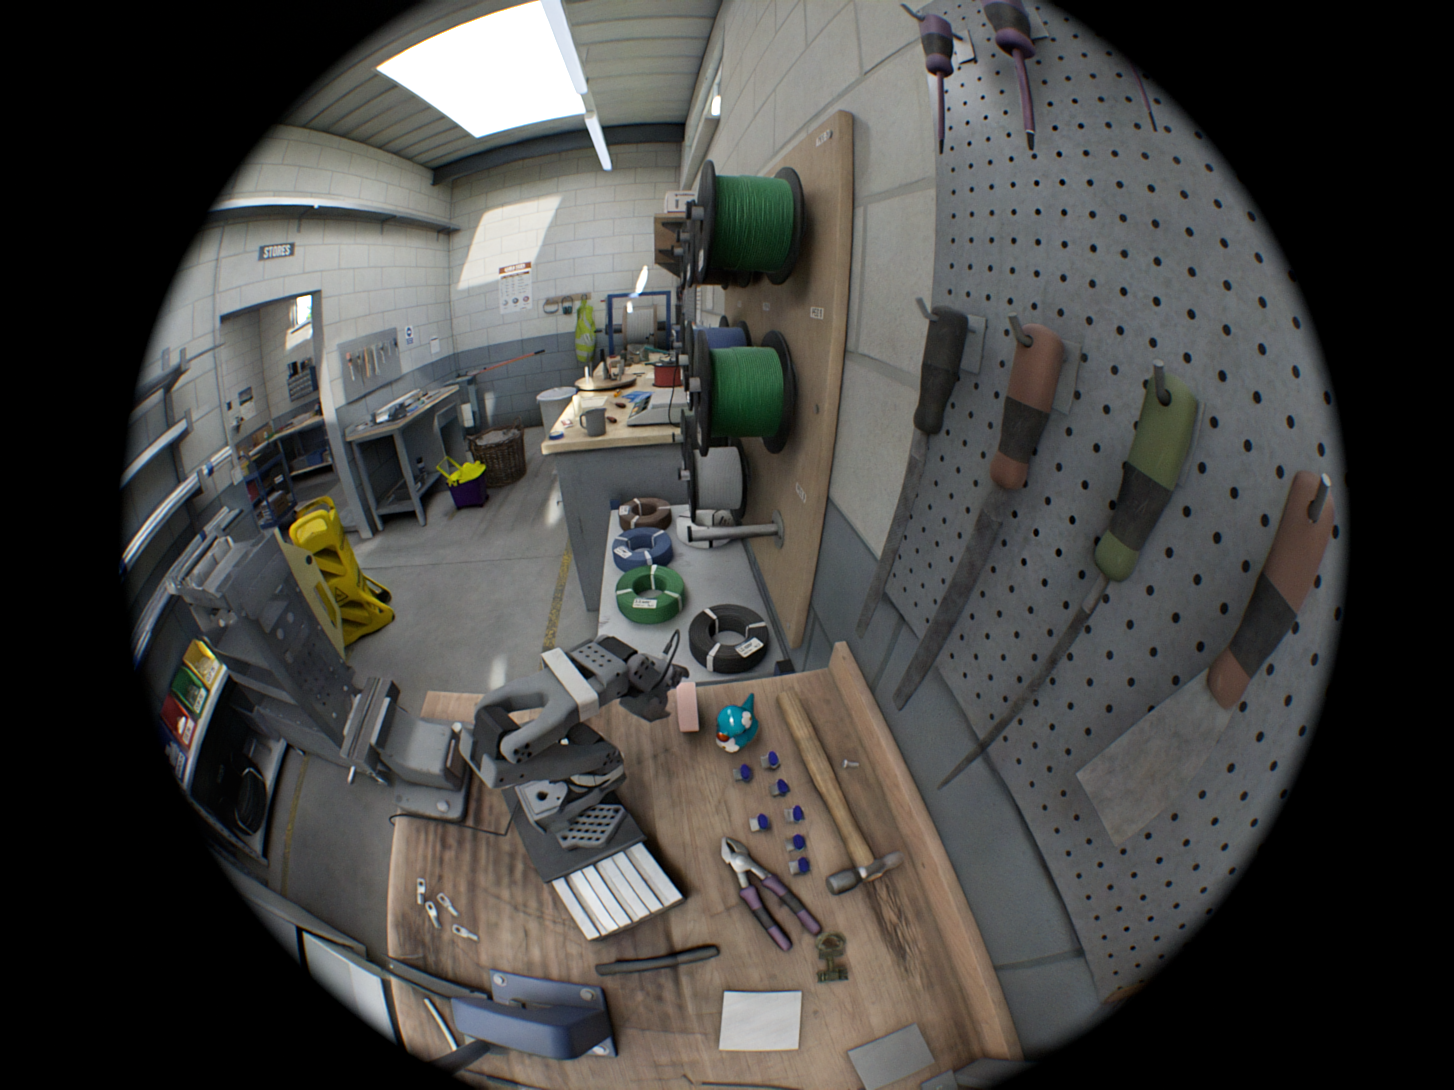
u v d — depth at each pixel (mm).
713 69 1205
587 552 1798
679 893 297
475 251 3226
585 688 291
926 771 376
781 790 435
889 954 234
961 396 294
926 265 314
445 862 283
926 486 363
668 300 3750
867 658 536
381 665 1451
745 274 787
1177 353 94
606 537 1777
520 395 4335
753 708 520
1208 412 83
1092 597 148
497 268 3432
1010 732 243
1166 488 100
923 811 355
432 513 2764
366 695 352
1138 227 83
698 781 458
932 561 362
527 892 286
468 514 2761
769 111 589
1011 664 252
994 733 206
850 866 349
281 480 3000
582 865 306
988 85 113
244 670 611
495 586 2083
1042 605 224
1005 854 221
